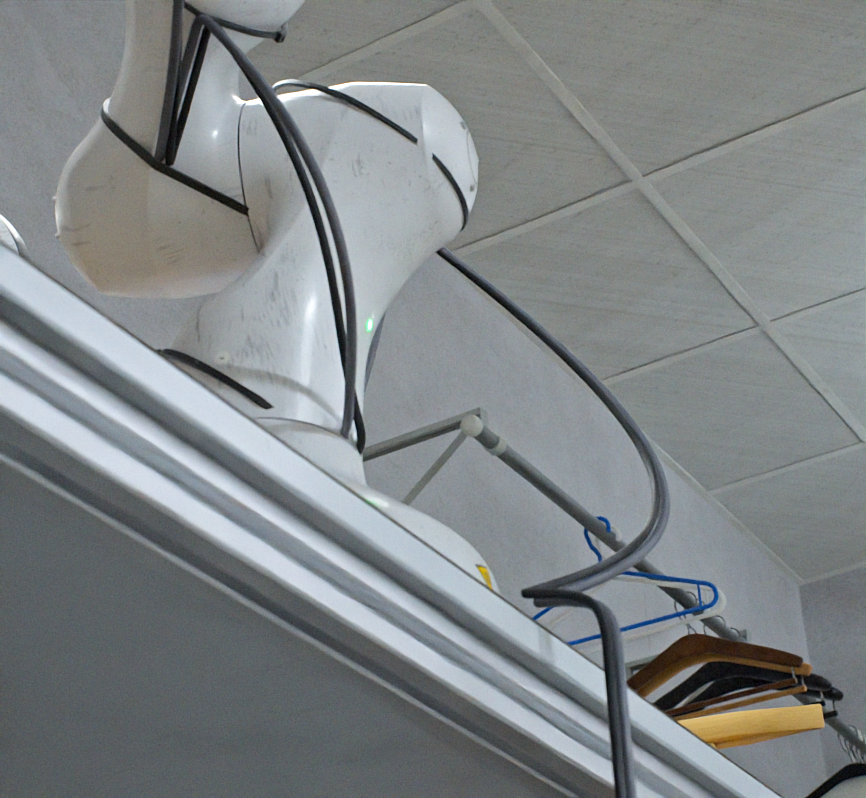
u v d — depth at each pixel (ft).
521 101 11.856
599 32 11.368
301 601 2.589
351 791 3.513
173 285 3.850
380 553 2.735
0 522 2.611
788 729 4.419
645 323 13.964
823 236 13.166
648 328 14.020
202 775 3.415
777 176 12.590
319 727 3.255
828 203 12.857
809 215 12.959
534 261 13.265
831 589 17.457
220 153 3.738
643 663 13.633
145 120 3.721
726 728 4.443
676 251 13.238
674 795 3.476
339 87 3.806
